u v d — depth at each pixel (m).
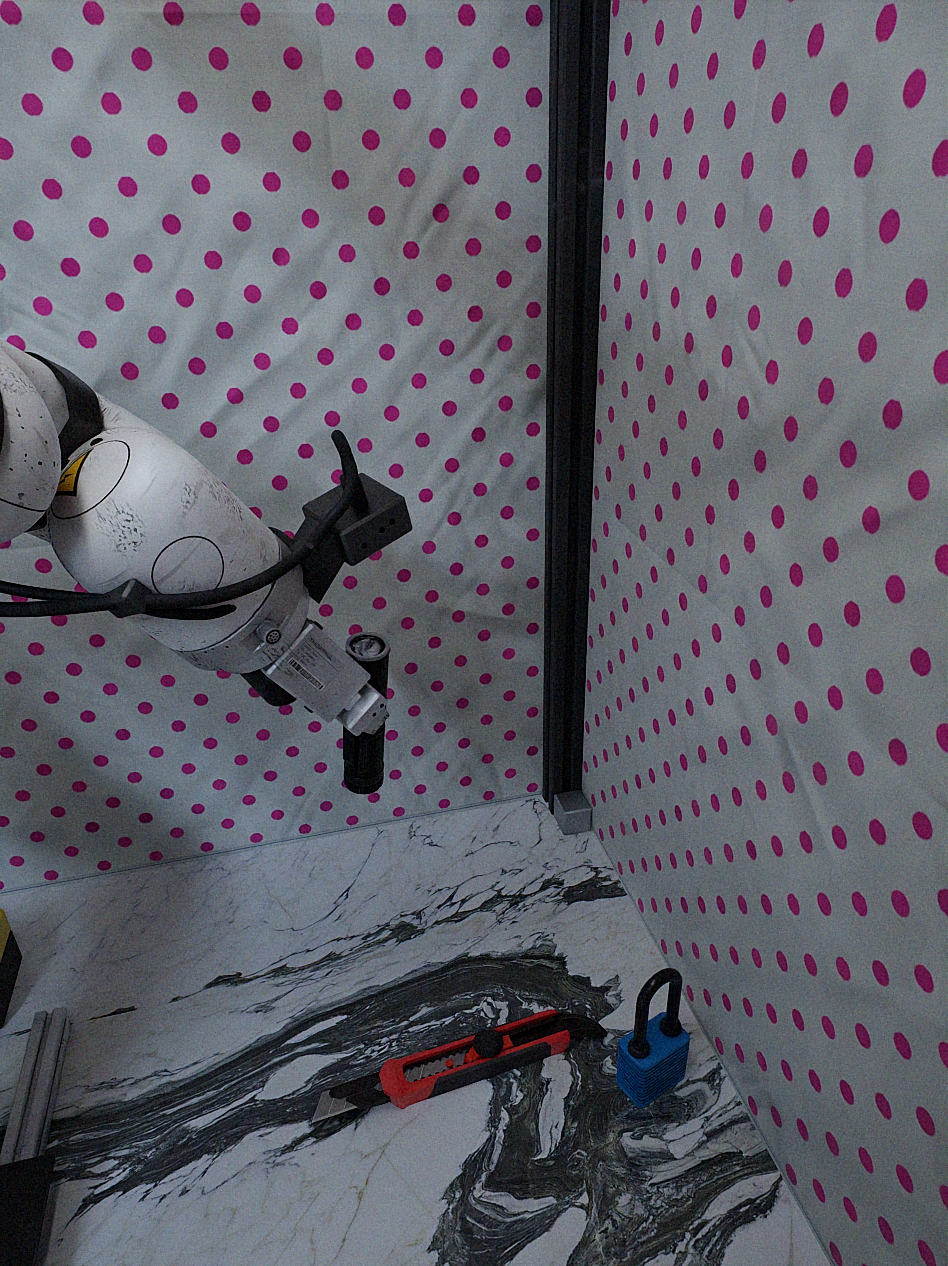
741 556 0.457
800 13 0.351
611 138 0.542
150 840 0.745
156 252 0.544
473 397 0.636
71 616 0.638
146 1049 0.601
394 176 0.556
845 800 0.397
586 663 0.736
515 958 0.661
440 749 0.776
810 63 0.349
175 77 0.505
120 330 0.559
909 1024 0.374
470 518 0.679
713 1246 0.480
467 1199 0.506
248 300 0.569
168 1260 0.482
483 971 0.651
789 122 0.367
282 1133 0.545
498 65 0.542
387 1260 0.479
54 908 0.721
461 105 0.547
